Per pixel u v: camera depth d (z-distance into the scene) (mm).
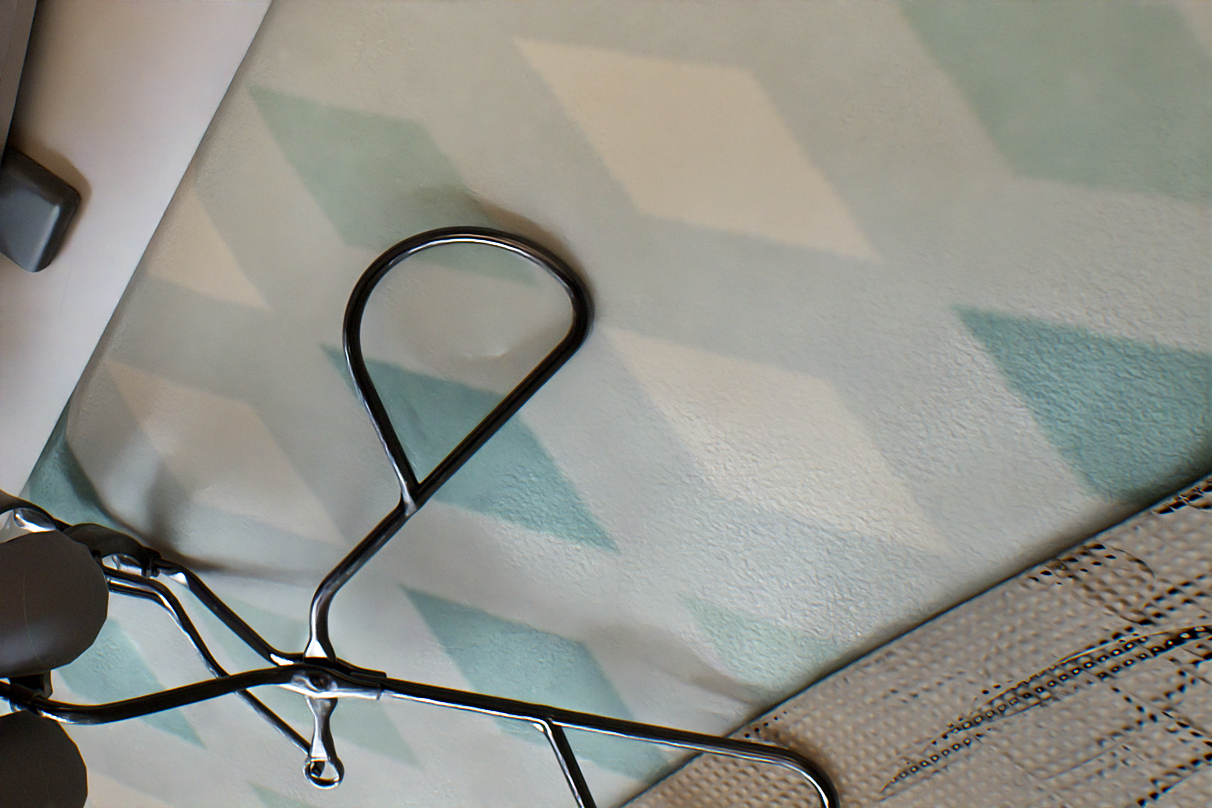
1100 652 132
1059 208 123
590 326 146
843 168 130
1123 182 120
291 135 157
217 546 182
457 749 175
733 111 133
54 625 138
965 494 135
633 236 142
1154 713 132
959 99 123
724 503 147
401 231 154
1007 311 128
